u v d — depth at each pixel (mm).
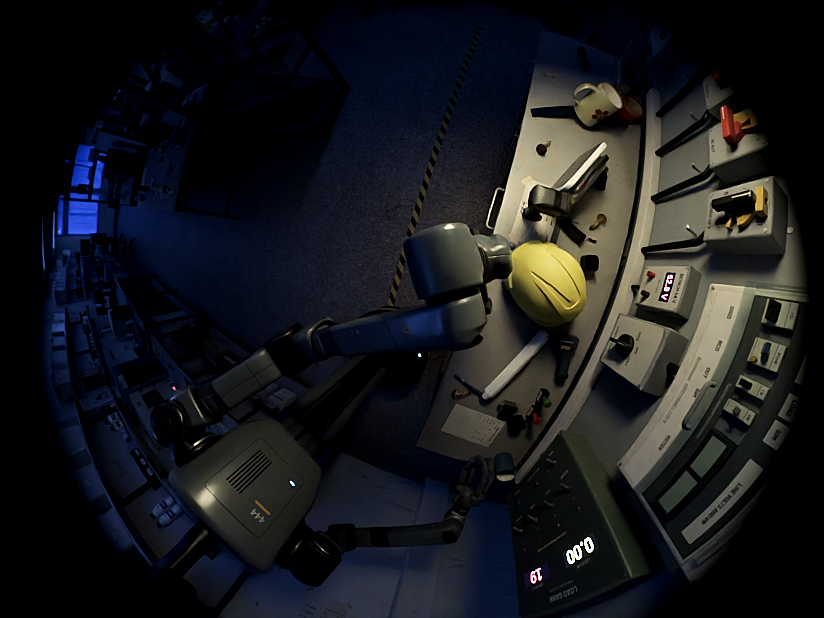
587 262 512
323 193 1544
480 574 974
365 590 757
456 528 484
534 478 475
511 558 1109
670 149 282
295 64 789
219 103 949
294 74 828
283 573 687
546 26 796
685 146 229
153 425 223
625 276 453
